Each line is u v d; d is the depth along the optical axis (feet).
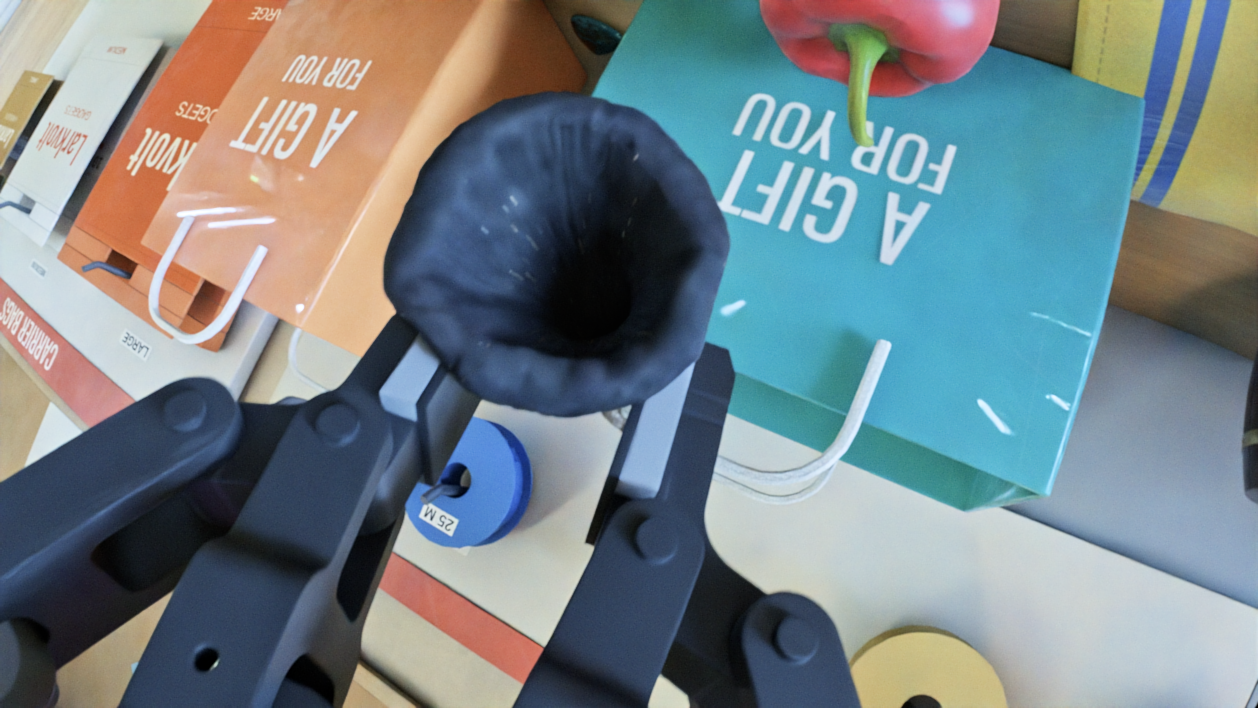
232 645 0.180
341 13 1.296
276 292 1.070
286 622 0.188
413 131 1.089
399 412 0.278
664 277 0.289
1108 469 1.196
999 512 1.220
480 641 1.473
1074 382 0.697
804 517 1.342
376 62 1.179
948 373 0.742
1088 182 0.751
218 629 0.182
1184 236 0.964
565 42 1.336
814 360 0.790
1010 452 0.698
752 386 1.187
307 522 0.226
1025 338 0.727
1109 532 1.161
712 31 0.968
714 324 0.838
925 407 0.739
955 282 0.768
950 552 1.229
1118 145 0.751
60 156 2.485
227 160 1.276
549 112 0.279
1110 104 0.768
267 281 1.090
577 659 0.211
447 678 1.548
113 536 0.265
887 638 1.145
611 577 0.232
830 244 0.825
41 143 2.613
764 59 0.929
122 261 2.228
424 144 1.119
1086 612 1.107
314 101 1.217
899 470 1.077
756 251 0.850
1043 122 0.789
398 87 1.125
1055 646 1.109
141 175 2.173
